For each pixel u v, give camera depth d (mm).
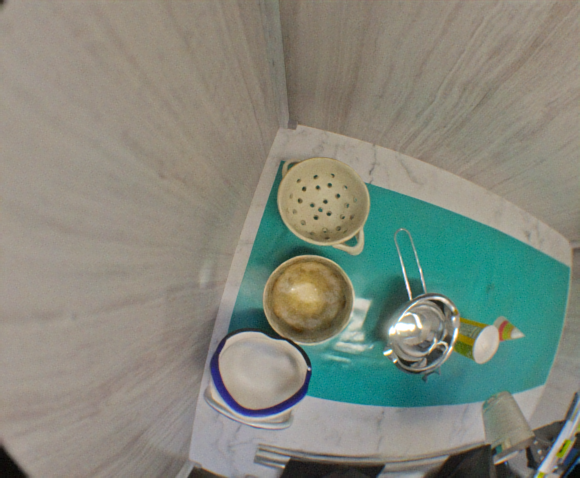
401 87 276
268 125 390
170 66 119
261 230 419
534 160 248
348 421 333
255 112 310
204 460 306
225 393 196
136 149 122
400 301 383
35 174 52
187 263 240
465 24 129
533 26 65
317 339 305
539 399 260
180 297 237
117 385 123
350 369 359
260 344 359
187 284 249
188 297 258
